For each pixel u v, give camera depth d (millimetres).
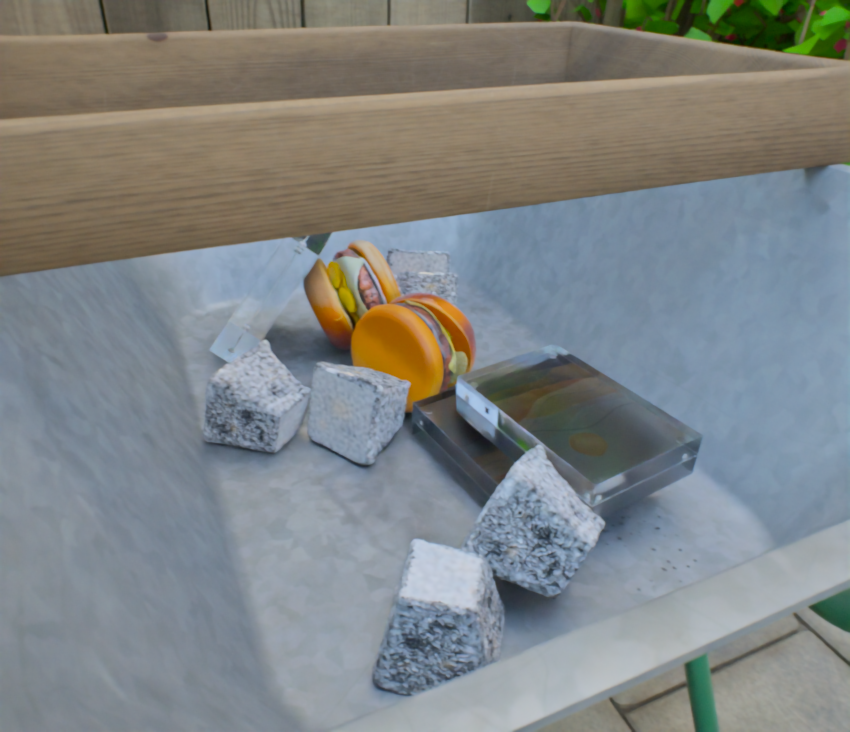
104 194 331
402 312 598
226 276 838
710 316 594
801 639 863
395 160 383
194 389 673
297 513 528
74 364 423
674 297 628
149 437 474
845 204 515
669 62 678
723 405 568
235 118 340
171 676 301
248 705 354
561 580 417
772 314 547
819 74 486
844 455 482
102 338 511
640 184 463
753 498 533
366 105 365
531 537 415
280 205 369
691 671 668
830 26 850
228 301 838
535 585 421
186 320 795
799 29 890
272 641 430
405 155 384
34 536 267
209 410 576
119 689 255
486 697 147
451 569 398
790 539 491
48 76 618
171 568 375
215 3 1051
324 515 526
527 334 780
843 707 789
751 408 548
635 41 714
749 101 468
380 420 565
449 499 543
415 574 394
